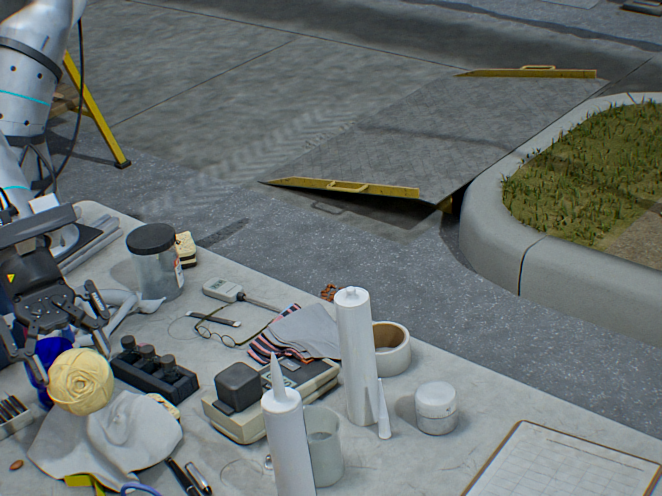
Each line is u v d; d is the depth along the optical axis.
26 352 1.220
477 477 1.386
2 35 1.400
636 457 1.382
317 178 3.729
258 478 1.432
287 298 1.818
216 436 1.518
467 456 1.429
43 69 1.409
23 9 1.425
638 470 1.359
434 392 1.463
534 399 1.518
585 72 4.047
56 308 1.259
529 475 1.377
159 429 1.480
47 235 1.312
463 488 1.376
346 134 4.125
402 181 3.492
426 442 1.463
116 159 4.077
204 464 1.467
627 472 1.359
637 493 1.323
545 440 1.433
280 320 1.680
